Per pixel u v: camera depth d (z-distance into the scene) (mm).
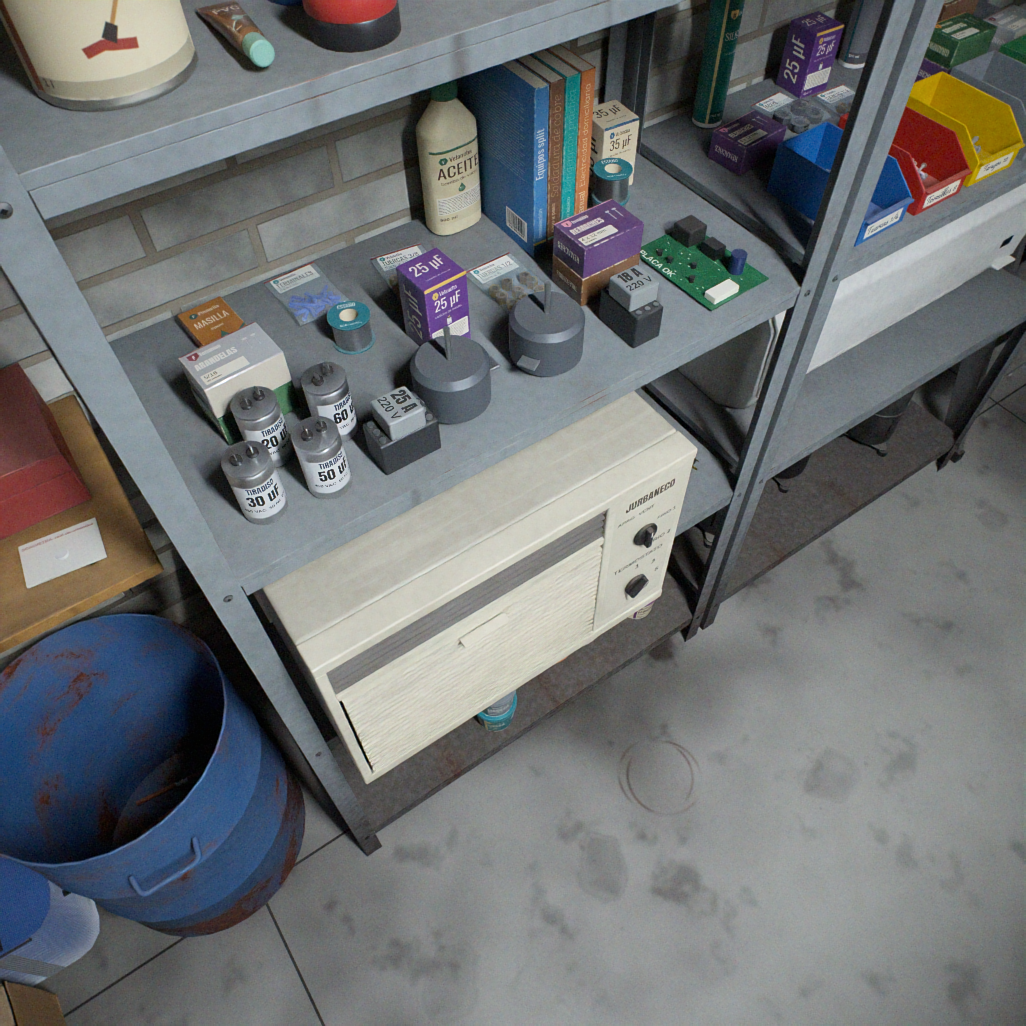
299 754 1835
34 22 493
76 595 943
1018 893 1650
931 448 2180
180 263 1099
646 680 1930
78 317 574
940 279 1641
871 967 1577
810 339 1263
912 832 1722
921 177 1271
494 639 1118
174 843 1250
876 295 1522
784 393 1354
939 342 1745
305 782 1798
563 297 1026
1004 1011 1531
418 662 1041
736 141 1276
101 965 1593
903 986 1557
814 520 2047
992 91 1306
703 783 1787
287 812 1610
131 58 519
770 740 1842
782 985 1561
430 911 1644
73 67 513
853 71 1493
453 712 1211
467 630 1053
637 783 1789
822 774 1796
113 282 1064
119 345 1087
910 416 2248
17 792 1392
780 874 1677
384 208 1226
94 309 1073
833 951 1593
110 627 1411
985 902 1641
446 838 1726
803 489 2105
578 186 1138
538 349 999
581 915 1636
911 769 1800
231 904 1539
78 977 1581
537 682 1801
